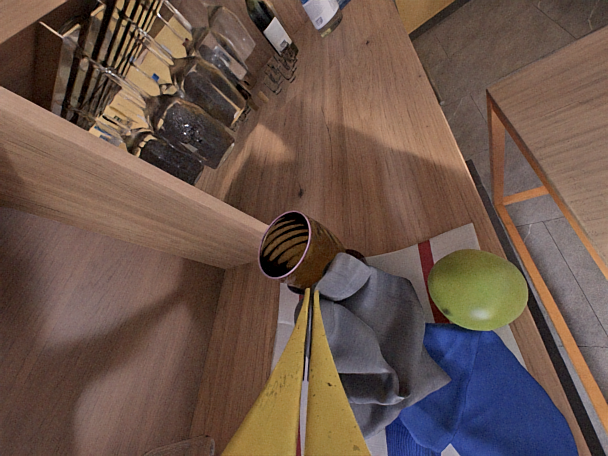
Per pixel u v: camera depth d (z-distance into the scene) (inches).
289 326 13.37
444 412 7.27
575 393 7.14
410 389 7.28
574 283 29.40
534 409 6.35
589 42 15.98
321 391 3.93
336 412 3.60
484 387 7.18
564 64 16.47
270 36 30.24
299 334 5.26
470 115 48.56
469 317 6.53
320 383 4.08
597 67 15.08
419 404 7.59
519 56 46.81
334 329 8.94
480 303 6.28
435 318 8.87
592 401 22.15
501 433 6.54
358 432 3.35
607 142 13.28
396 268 10.67
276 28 29.70
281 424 3.39
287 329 13.37
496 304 6.13
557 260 31.27
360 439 3.26
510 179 38.91
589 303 27.94
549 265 31.58
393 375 7.65
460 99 51.76
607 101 14.03
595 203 12.59
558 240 32.01
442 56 60.77
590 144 13.74
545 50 43.87
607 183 12.60
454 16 64.05
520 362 6.95
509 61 47.79
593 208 12.56
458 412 7.07
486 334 7.64
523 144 16.37
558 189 13.88
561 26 43.73
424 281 9.67
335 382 4.11
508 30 50.97
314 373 4.28
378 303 8.88
